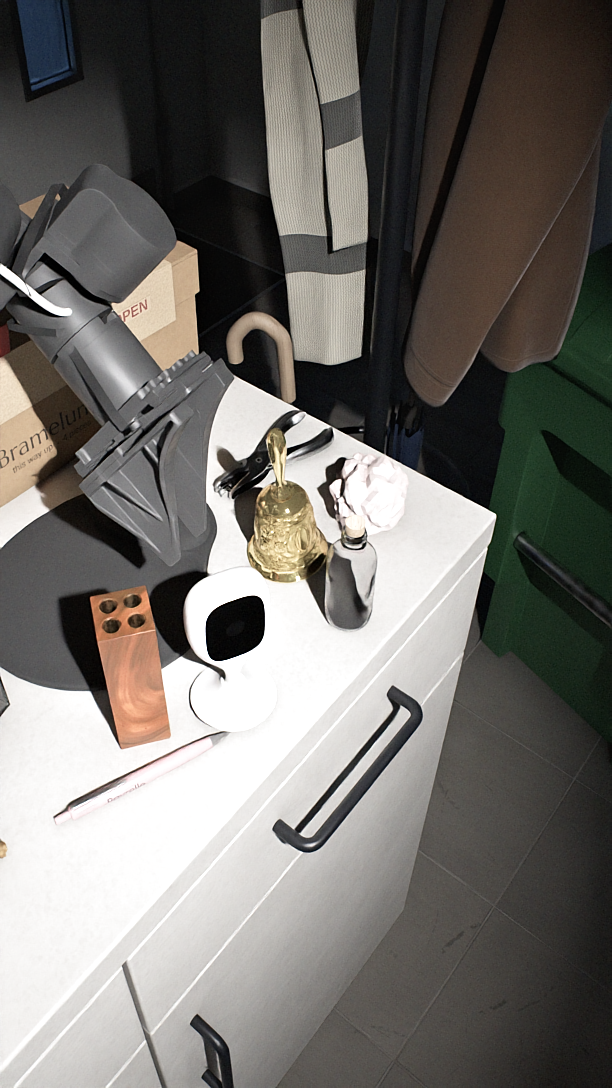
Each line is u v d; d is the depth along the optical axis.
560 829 1.596
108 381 0.601
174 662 0.713
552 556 1.540
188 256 0.859
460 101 0.981
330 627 0.735
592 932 1.469
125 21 2.700
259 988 0.906
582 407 1.293
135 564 0.777
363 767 0.841
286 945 0.913
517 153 0.929
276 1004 0.999
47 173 2.730
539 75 0.883
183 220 3.158
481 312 1.035
